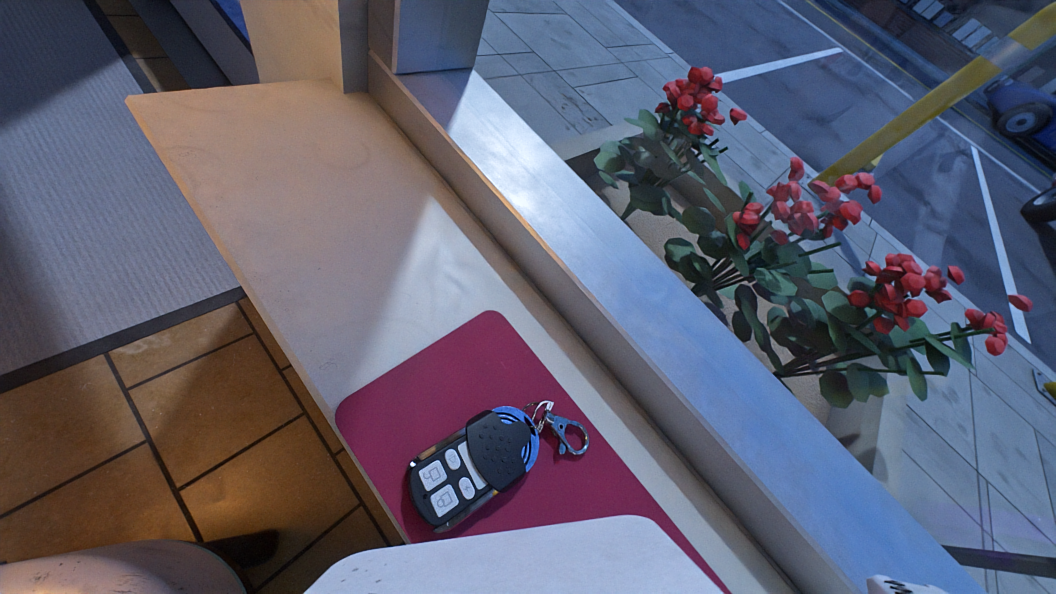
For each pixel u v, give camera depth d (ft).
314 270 0.807
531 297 0.983
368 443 0.664
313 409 2.228
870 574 0.740
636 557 0.225
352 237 0.885
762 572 0.808
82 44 2.980
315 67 1.201
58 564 0.842
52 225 2.231
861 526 0.796
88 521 1.680
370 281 0.841
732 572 0.785
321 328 0.748
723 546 0.808
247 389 2.162
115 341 2.052
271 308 0.734
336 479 2.087
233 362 2.208
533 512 0.702
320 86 1.123
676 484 0.846
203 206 0.794
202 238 2.506
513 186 0.981
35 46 2.820
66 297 2.069
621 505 0.768
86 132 2.607
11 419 1.762
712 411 0.817
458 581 0.224
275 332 0.721
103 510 1.713
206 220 0.784
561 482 0.750
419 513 0.598
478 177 0.973
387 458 0.663
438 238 0.976
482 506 0.676
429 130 1.036
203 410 2.038
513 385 0.824
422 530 0.625
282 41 1.299
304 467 2.064
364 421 0.681
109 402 1.918
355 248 0.872
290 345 0.711
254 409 2.123
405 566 0.254
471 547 0.270
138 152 2.668
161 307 2.209
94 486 1.743
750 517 0.822
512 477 0.664
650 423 0.916
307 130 1.012
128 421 1.905
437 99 1.065
